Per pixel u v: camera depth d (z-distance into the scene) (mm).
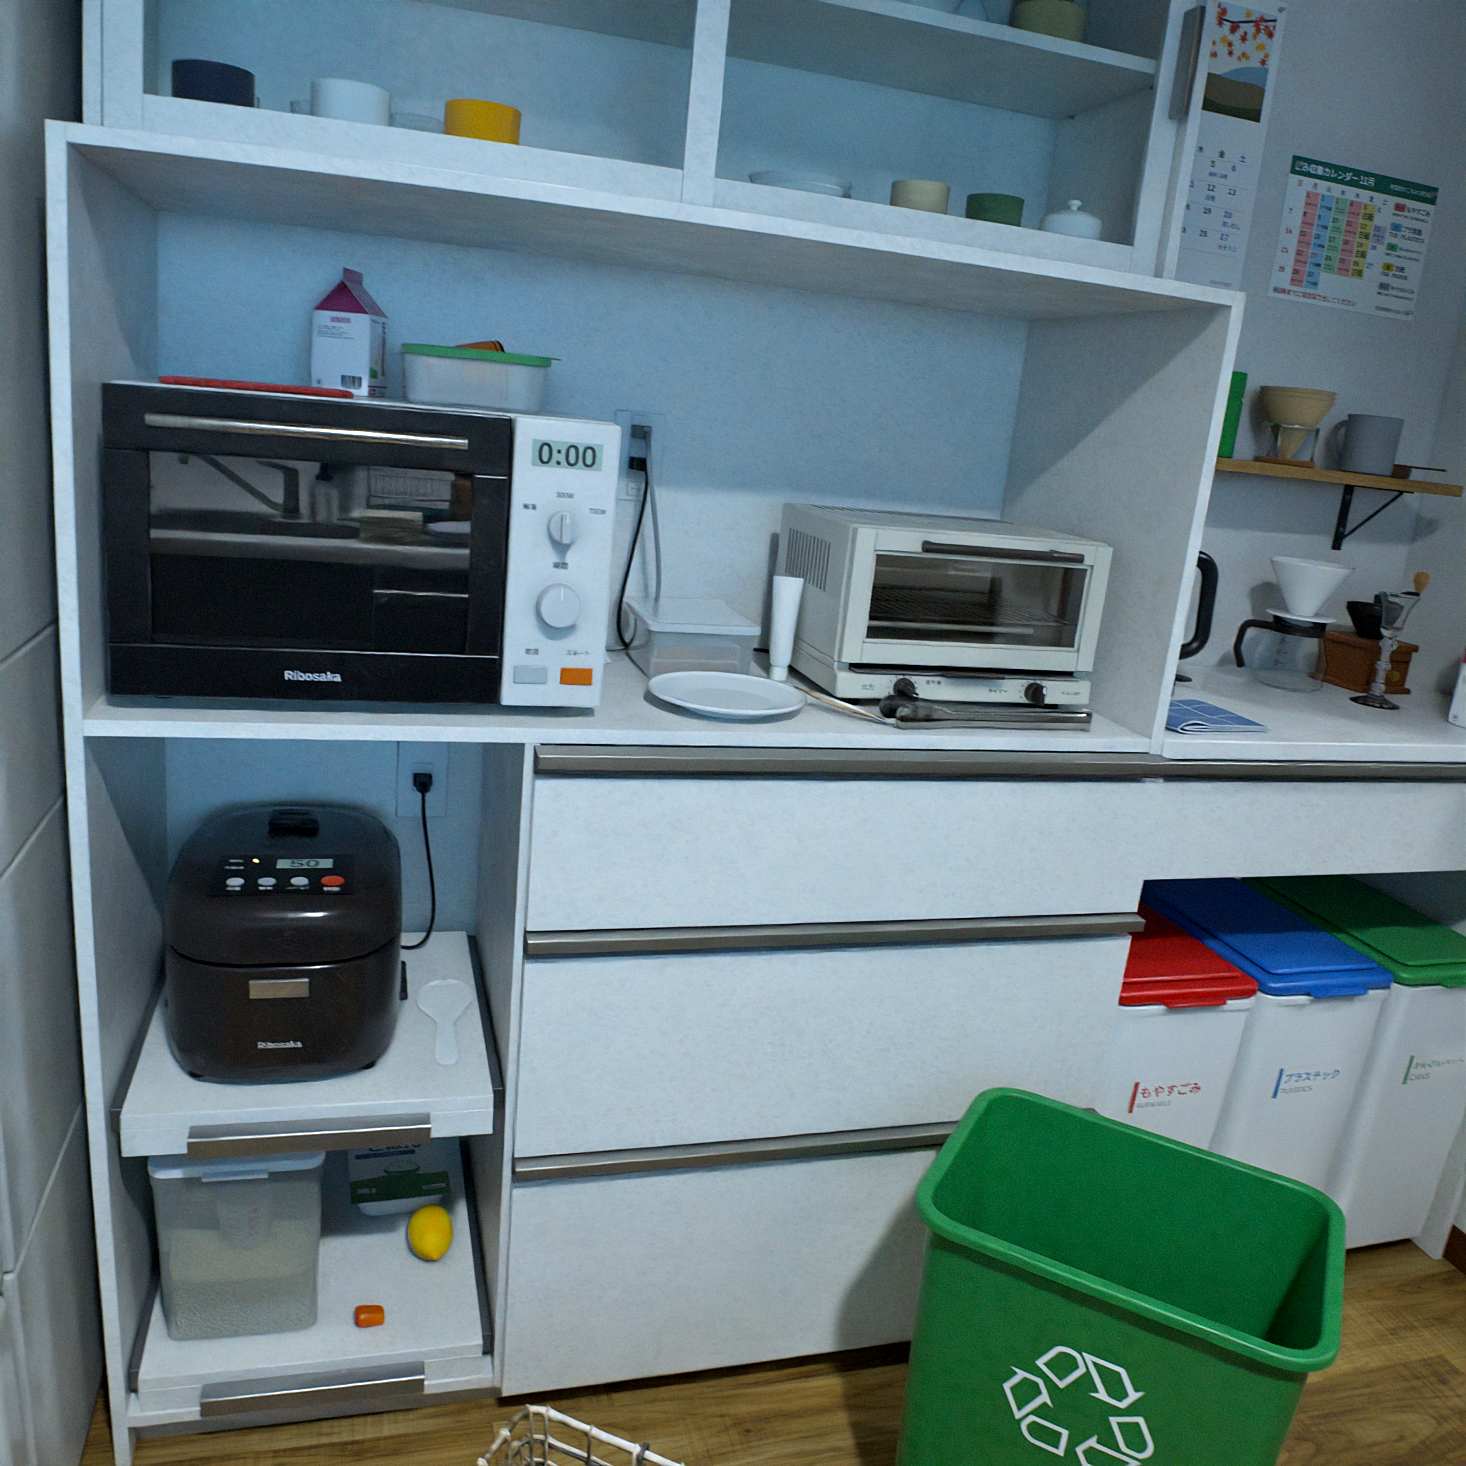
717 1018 1350
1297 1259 1246
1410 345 1931
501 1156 1366
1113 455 1515
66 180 975
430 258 1478
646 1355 1457
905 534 1386
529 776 1230
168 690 1134
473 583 1186
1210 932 1787
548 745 1224
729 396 1628
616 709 1323
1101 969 1483
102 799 1187
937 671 1455
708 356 1606
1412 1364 1679
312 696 1173
